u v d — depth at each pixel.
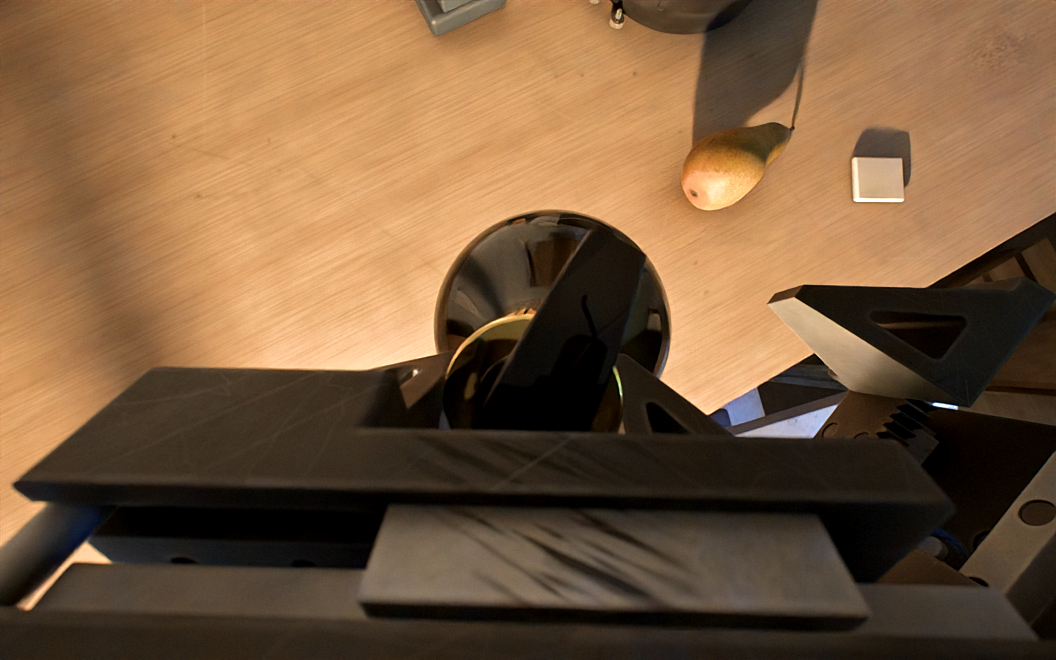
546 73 0.434
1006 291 0.093
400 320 0.410
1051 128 0.473
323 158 0.413
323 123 0.414
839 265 0.446
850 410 0.130
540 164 0.428
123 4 0.406
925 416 0.111
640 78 0.441
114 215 0.396
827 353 0.120
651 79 0.442
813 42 0.457
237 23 0.413
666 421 0.080
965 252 0.458
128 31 0.405
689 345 0.430
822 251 0.446
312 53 0.417
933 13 0.470
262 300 0.401
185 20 0.410
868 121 0.457
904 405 0.112
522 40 0.434
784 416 0.663
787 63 0.454
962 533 0.095
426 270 0.414
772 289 0.439
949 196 0.460
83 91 0.399
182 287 0.397
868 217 0.451
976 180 0.463
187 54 0.408
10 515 0.376
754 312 0.437
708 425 0.075
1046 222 1.450
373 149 0.417
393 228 0.414
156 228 0.398
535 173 0.427
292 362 0.401
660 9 0.413
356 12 0.422
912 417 0.113
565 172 0.430
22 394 0.382
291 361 0.401
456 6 0.403
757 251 0.440
